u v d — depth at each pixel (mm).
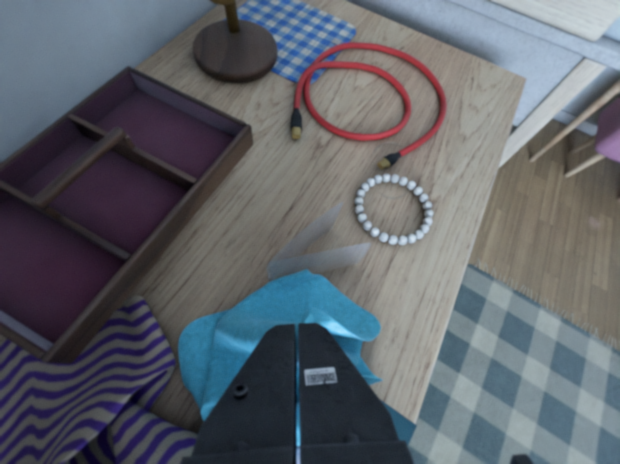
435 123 394
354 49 452
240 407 115
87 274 229
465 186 363
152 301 270
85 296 223
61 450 177
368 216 331
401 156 362
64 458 169
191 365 248
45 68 322
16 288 220
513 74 466
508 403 1063
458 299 1208
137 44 402
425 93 426
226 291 281
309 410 112
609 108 1392
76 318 197
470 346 1134
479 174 373
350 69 432
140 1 378
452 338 1141
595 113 1629
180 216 243
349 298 290
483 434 1014
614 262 1366
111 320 259
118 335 253
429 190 355
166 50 409
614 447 1039
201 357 252
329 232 318
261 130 367
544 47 488
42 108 338
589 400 1096
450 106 420
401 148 378
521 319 1199
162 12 412
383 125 392
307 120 382
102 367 237
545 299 1253
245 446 95
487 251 1321
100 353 245
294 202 329
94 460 206
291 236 312
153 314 266
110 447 218
